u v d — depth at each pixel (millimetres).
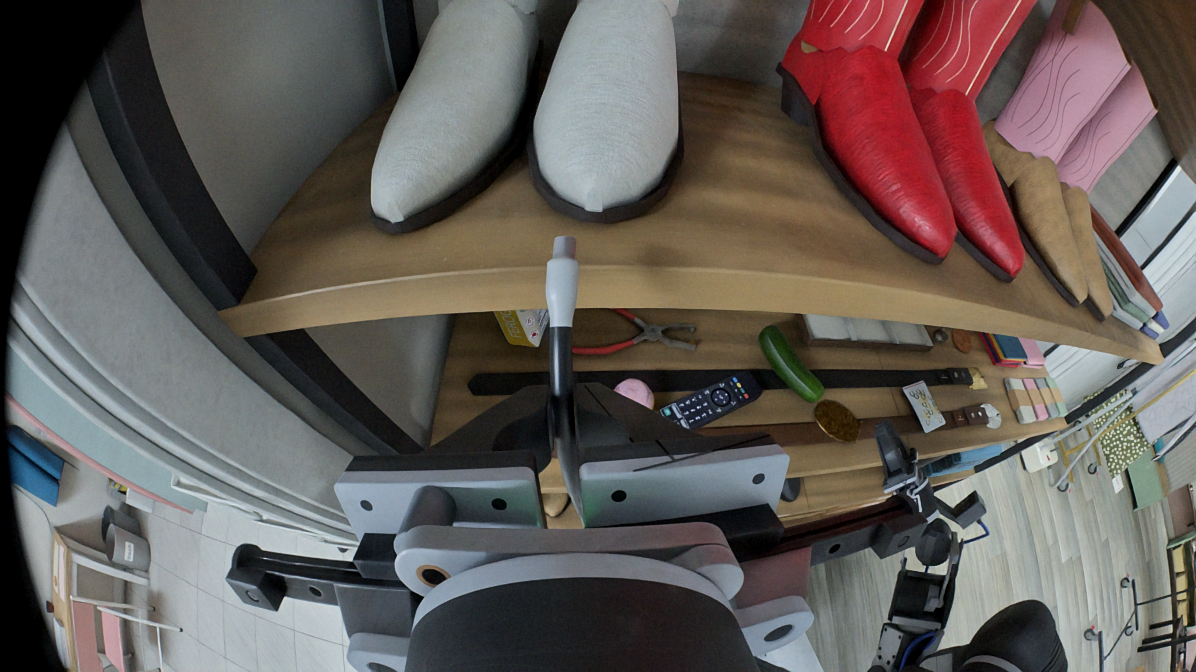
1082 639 1201
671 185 205
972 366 745
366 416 285
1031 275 268
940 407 664
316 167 209
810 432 588
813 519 1388
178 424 91
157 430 75
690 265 173
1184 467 1328
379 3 182
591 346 605
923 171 197
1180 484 1353
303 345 193
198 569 728
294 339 182
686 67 344
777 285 186
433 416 543
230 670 574
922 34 200
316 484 238
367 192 177
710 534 58
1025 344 806
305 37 117
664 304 192
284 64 113
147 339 63
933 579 425
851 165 223
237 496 167
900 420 629
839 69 210
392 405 413
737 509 79
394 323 414
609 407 117
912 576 434
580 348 587
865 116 207
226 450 134
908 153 198
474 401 529
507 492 63
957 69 197
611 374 584
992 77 293
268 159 144
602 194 160
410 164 139
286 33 94
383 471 59
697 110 277
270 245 147
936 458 861
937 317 221
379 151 142
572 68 164
